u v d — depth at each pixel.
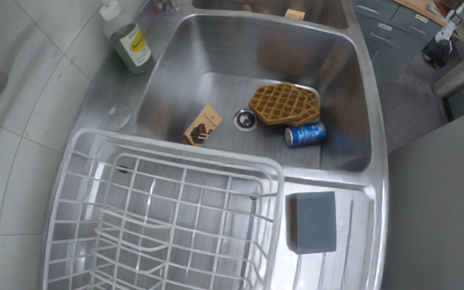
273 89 0.621
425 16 0.613
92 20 0.257
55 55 0.206
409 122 1.346
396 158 0.452
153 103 0.403
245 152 0.584
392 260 0.361
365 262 0.258
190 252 0.270
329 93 0.571
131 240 0.275
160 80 0.415
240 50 0.564
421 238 0.295
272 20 0.443
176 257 0.269
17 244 0.156
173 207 0.295
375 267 0.250
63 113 0.249
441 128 0.299
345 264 0.260
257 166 0.314
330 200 0.267
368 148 0.338
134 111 0.349
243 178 0.314
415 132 1.314
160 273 0.256
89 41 0.268
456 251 0.197
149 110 0.391
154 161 0.297
